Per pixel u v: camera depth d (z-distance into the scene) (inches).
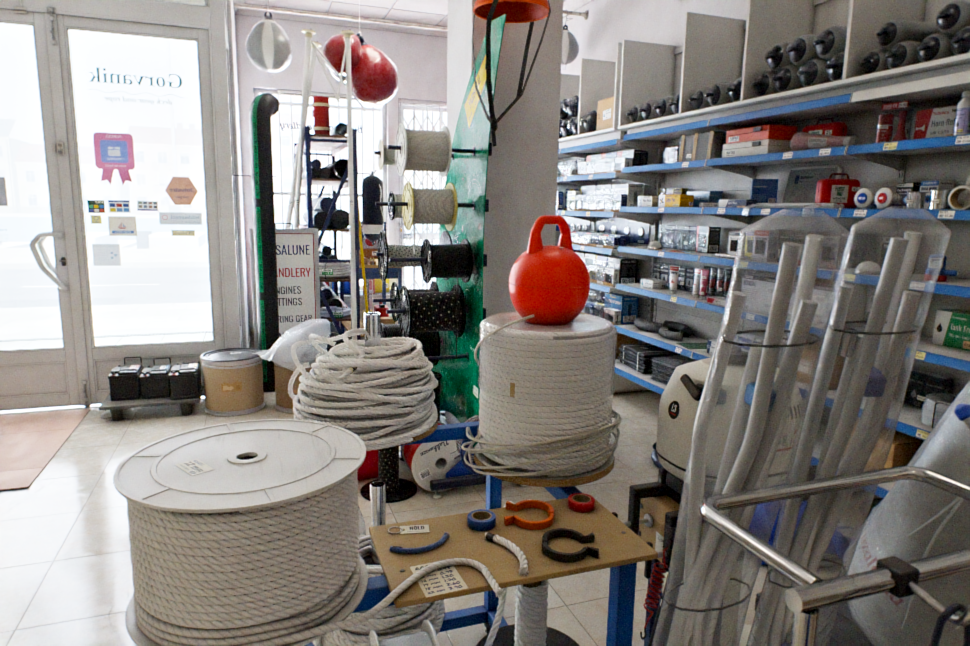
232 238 181.45
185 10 168.62
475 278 129.84
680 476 58.96
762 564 103.28
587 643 84.48
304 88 198.63
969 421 48.53
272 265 189.32
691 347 165.44
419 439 69.90
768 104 135.71
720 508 36.00
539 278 58.92
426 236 299.60
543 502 55.30
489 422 61.31
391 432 67.65
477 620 82.44
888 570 28.93
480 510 53.35
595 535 51.15
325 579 38.26
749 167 156.64
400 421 66.82
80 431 158.40
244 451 41.48
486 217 140.79
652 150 193.11
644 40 202.32
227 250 181.52
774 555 30.30
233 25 227.41
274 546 35.54
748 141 143.67
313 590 37.76
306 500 36.55
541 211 144.90
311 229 199.03
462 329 131.60
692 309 182.36
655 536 63.22
